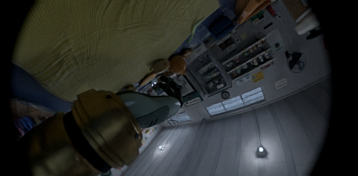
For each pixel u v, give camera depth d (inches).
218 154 57.40
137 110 2.39
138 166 105.10
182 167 62.45
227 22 7.23
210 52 58.78
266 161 24.82
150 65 8.54
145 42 4.21
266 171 20.35
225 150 56.14
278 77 40.29
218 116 97.91
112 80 5.14
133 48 3.98
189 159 70.65
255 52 45.88
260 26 34.02
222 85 64.62
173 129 158.59
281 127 30.67
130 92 2.43
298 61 20.15
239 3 4.38
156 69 8.23
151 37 4.00
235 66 58.84
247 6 3.30
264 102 56.26
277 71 39.34
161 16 2.95
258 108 61.69
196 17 4.74
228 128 74.84
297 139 16.20
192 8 3.50
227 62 59.31
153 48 5.57
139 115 2.46
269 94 50.57
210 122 105.54
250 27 39.12
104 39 2.16
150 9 2.29
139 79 10.03
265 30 33.06
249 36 43.07
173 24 4.19
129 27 2.51
